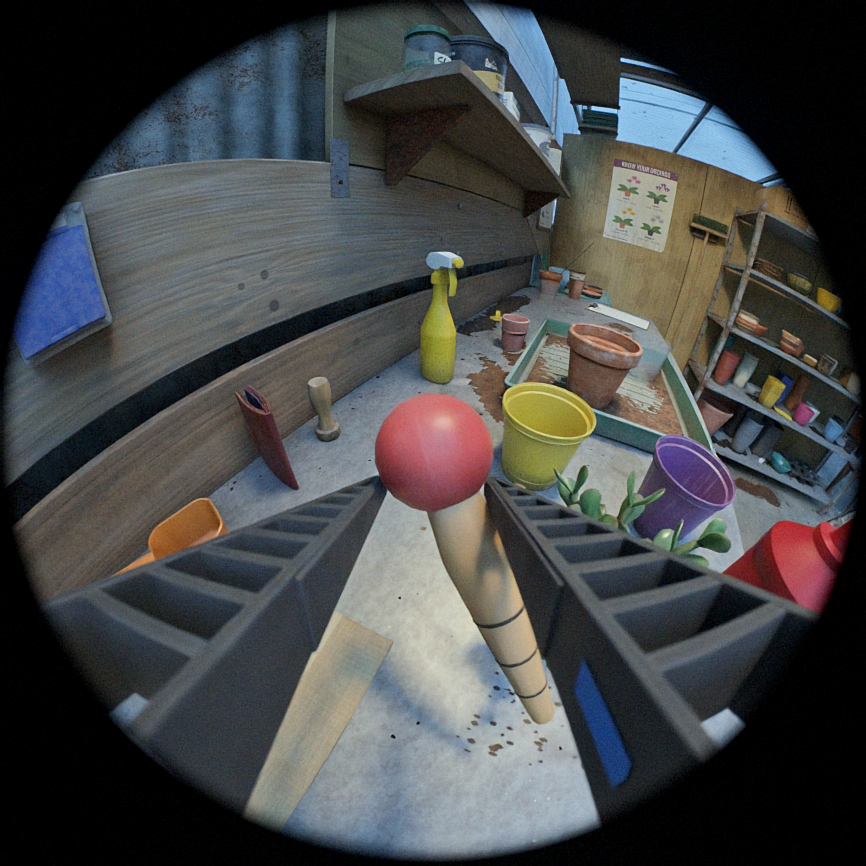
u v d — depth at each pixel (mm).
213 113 208
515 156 574
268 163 259
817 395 1161
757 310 1270
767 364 1381
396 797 121
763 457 1481
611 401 559
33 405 130
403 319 629
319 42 237
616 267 1748
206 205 226
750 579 110
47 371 138
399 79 235
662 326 1778
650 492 293
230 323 324
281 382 407
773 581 90
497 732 166
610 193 1466
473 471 97
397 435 97
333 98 268
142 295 210
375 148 384
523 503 90
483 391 576
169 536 250
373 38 233
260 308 355
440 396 106
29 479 171
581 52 561
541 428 422
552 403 397
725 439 1646
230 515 326
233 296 312
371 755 149
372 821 102
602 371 473
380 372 628
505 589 100
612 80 699
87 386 183
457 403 104
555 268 1604
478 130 416
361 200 421
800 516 1153
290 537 57
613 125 1329
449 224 687
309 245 380
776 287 949
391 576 285
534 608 50
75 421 178
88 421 192
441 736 165
